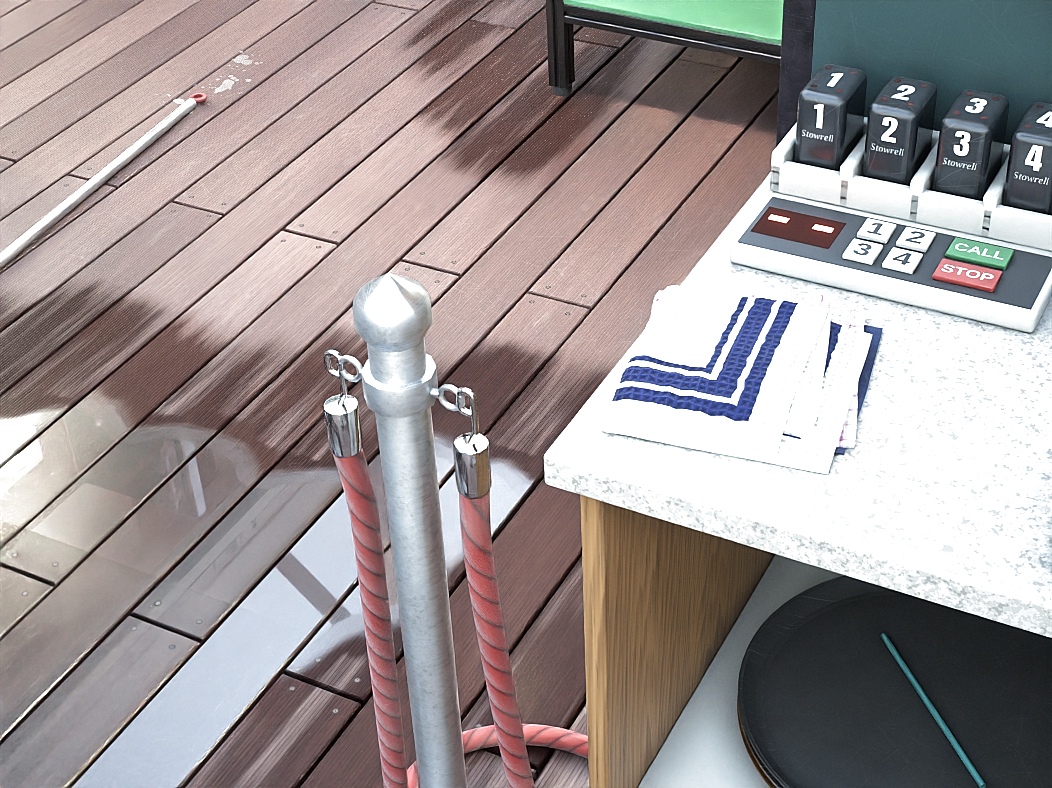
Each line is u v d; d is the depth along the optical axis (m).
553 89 3.775
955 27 1.450
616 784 1.488
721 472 1.224
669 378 1.277
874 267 1.394
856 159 1.459
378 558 1.662
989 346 1.334
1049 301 1.380
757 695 1.597
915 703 1.581
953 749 1.535
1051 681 1.595
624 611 1.386
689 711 1.616
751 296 1.372
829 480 1.212
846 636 1.653
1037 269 1.381
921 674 1.609
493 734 2.253
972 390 1.289
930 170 1.439
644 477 1.223
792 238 1.434
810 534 1.169
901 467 1.220
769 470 1.224
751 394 1.257
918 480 1.208
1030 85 1.447
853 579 1.701
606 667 1.383
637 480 1.221
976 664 1.617
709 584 1.592
